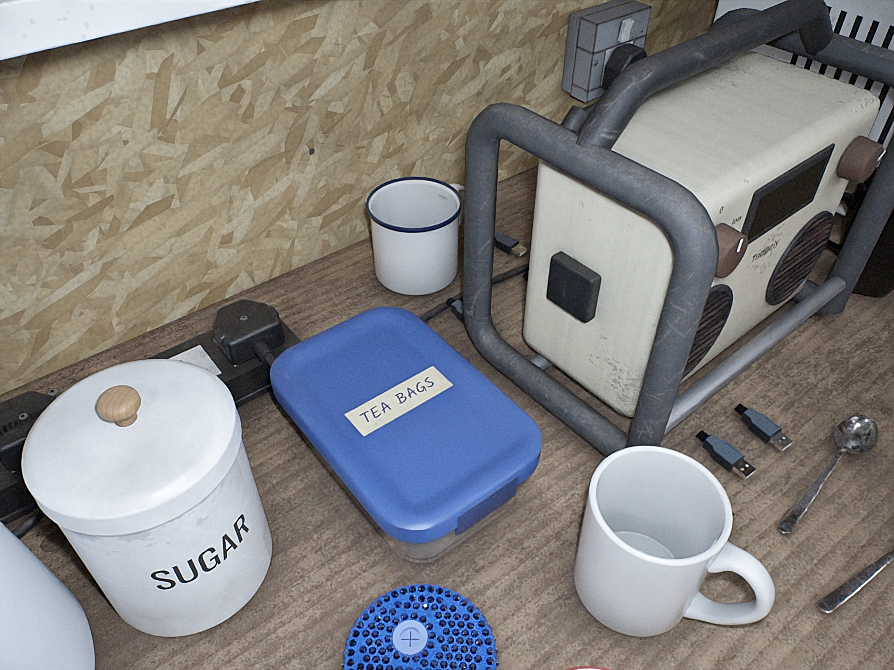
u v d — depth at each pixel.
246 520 0.429
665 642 0.447
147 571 0.391
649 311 0.473
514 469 0.456
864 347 0.640
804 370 0.619
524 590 0.471
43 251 0.560
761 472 0.541
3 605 0.347
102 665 0.434
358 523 0.507
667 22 0.888
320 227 0.721
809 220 0.558
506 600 0.466
